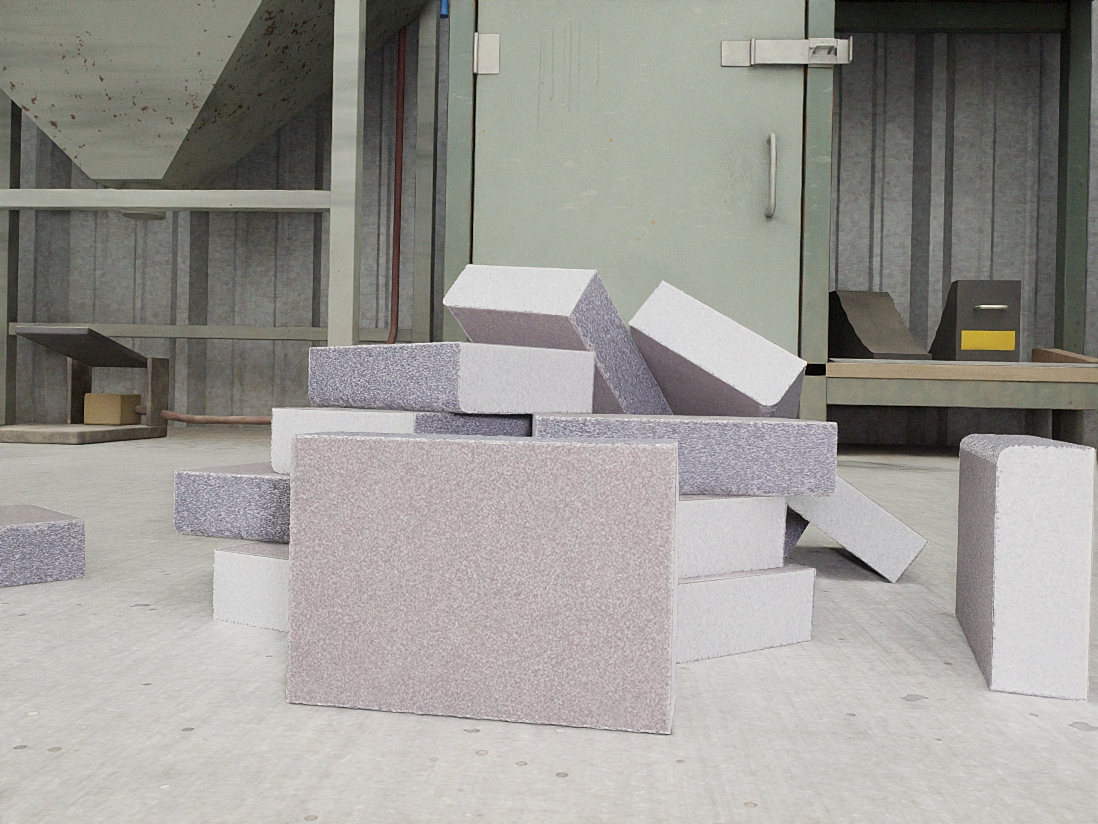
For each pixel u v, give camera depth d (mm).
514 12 1416
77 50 1423
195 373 1944
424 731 225
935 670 285
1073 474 258
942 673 282
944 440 1855
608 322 383
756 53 1383
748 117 1395
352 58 1261
